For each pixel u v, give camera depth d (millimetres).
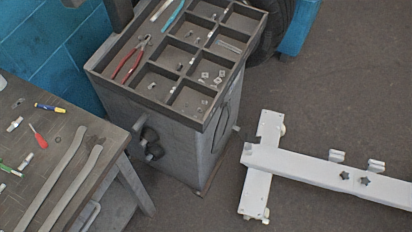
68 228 902
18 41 1280
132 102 1252
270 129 1842
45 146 979
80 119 1038
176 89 1081
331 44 2332
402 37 2349
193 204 1795
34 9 1291
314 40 2353
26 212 882
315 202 1785
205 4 1333
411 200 1581
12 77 1126
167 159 1619
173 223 1748
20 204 908
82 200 911
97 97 1924
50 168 959
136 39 1249
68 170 954
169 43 1222
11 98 1083
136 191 1365
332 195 1802
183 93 1123
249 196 1658
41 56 1416
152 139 1355
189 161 1478
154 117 1264
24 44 1311
